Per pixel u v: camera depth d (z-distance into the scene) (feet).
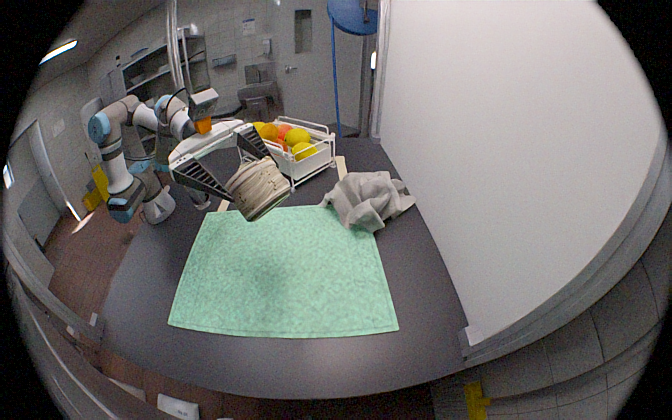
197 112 0.754
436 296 1.310
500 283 0.893
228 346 1.022
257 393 0.840
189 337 1.011
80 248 3.855
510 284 0.816
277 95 7.202
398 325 1.176
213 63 5.749
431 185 1.668
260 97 6.327
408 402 2.396
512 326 0.644
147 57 3.959
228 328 1.096
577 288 0.347
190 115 0.771
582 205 0.402
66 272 2.878
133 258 1.388
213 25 4.512
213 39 4.978
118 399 0.465
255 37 5.379
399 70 1.917
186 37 3.768
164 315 1.080
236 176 0.822
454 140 1.252
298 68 6.145
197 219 1.803
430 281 1.399
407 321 1.192
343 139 3.119
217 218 1.799
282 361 0.999
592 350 0.385
